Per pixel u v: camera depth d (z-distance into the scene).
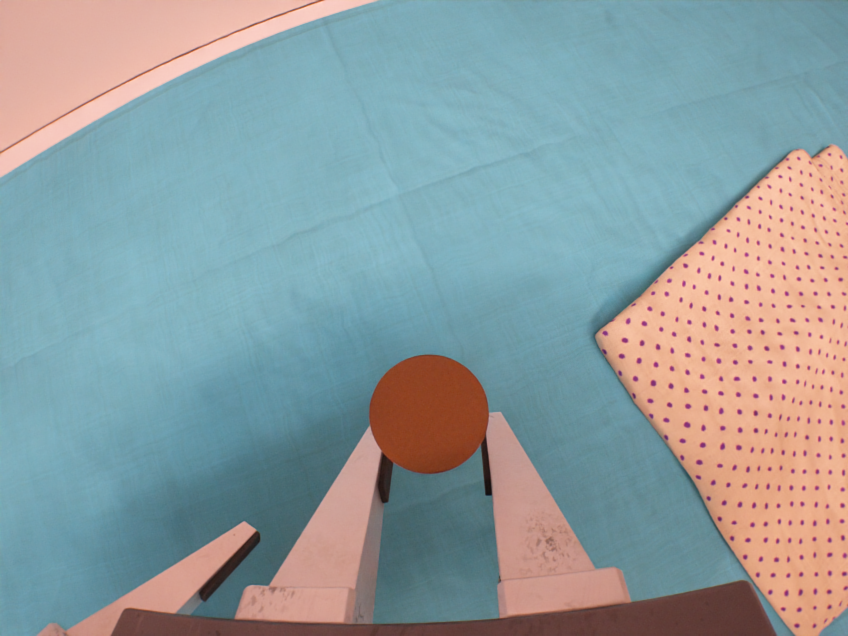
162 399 0.311
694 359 0.290
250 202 0.346
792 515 0.264
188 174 0.355
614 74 0.363
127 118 0.375
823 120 0.349
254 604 0.105
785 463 0.272
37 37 0.306
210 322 0.324
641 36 0.374
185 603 0.150
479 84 0.364
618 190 0.336
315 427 0.303
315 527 0.132
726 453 0.262
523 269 0.324
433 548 0.280
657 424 0.282
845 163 0.327
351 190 0.344
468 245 0.330
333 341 0.317
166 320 0.325
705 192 0.334
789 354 0.277
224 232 0.340
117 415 0.310
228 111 0.369
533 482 0.140
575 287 0.319
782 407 0.270
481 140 0.350
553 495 0.283
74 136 0.375
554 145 0.347
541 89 0.361
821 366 0.282
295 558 0.122
